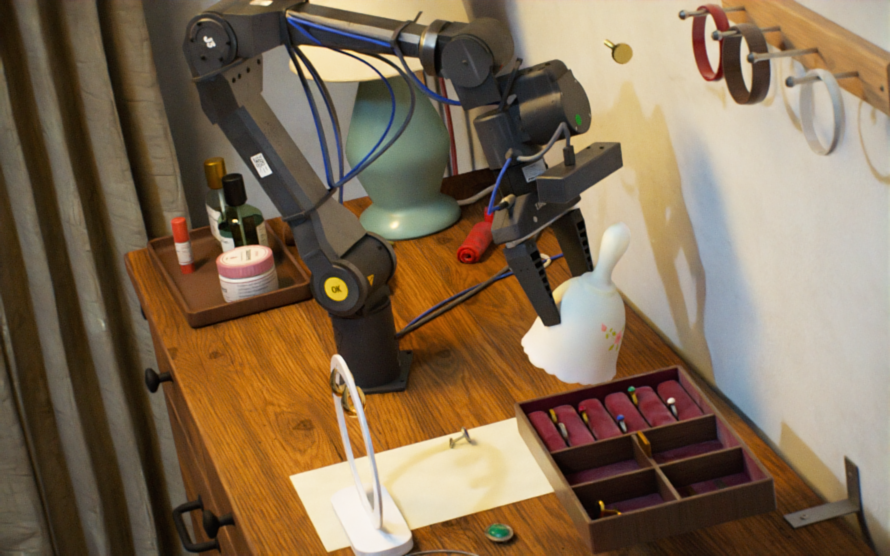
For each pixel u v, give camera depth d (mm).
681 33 2177
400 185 2759
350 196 3543
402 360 2442
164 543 3534
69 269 3351
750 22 1944
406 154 2738
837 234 1911
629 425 1990
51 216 3317
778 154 2001
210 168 2785
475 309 2552
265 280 2646
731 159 2124
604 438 1976
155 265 2799
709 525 1845
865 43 1742
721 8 1936
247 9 2266
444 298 2594
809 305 2016
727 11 1946
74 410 3323
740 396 2267
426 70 2212
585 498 1891
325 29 2229
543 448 1953
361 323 2362
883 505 1957
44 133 3232
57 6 3214
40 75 3162
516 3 2741
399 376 2406
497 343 2457
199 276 2757
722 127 2127
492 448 2226
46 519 3385
